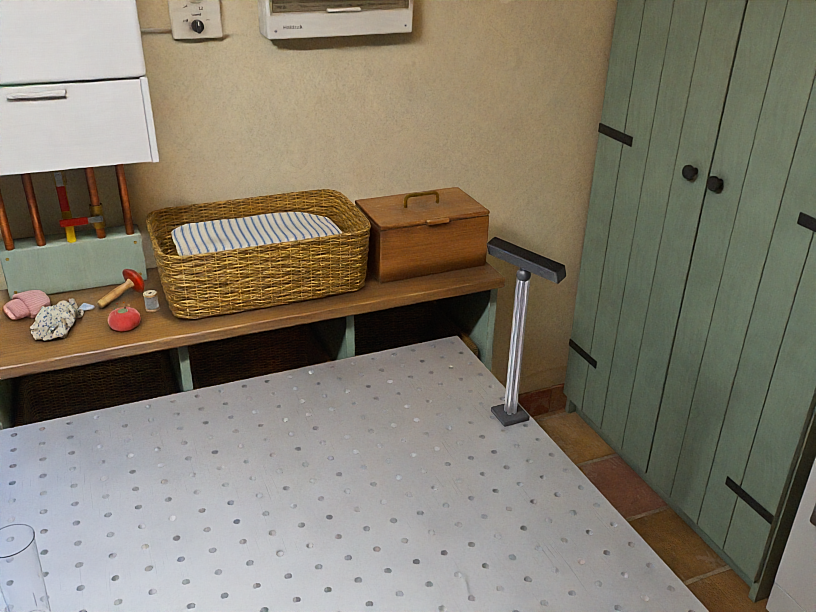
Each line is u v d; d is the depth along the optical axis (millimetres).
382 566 1275
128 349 1686
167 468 1474
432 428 1596
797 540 1929
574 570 1277
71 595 1215
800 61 1665
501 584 1248
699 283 2058
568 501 1417
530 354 2685
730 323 1979
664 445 2313
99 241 1860
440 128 2161
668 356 2225
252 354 2204
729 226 1927
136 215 1941
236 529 1340
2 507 1378
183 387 1822
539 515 1384
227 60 1860
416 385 1729
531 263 1435
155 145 1588
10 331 1722
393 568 1272
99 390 2070
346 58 1970
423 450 1534
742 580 2179
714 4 1855
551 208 2437
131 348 1688
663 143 2095
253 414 1625
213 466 1481
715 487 2138
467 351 1858
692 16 1925
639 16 2099
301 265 1804
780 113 1733
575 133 2346
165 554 1289
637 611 1209
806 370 1787
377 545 1314
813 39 1628
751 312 1910
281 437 1560
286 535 1330
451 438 1568
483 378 1759
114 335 1716
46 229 1873
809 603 1930
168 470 1469
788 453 1879
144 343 1695
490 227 2379
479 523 1364
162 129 1873
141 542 1311
